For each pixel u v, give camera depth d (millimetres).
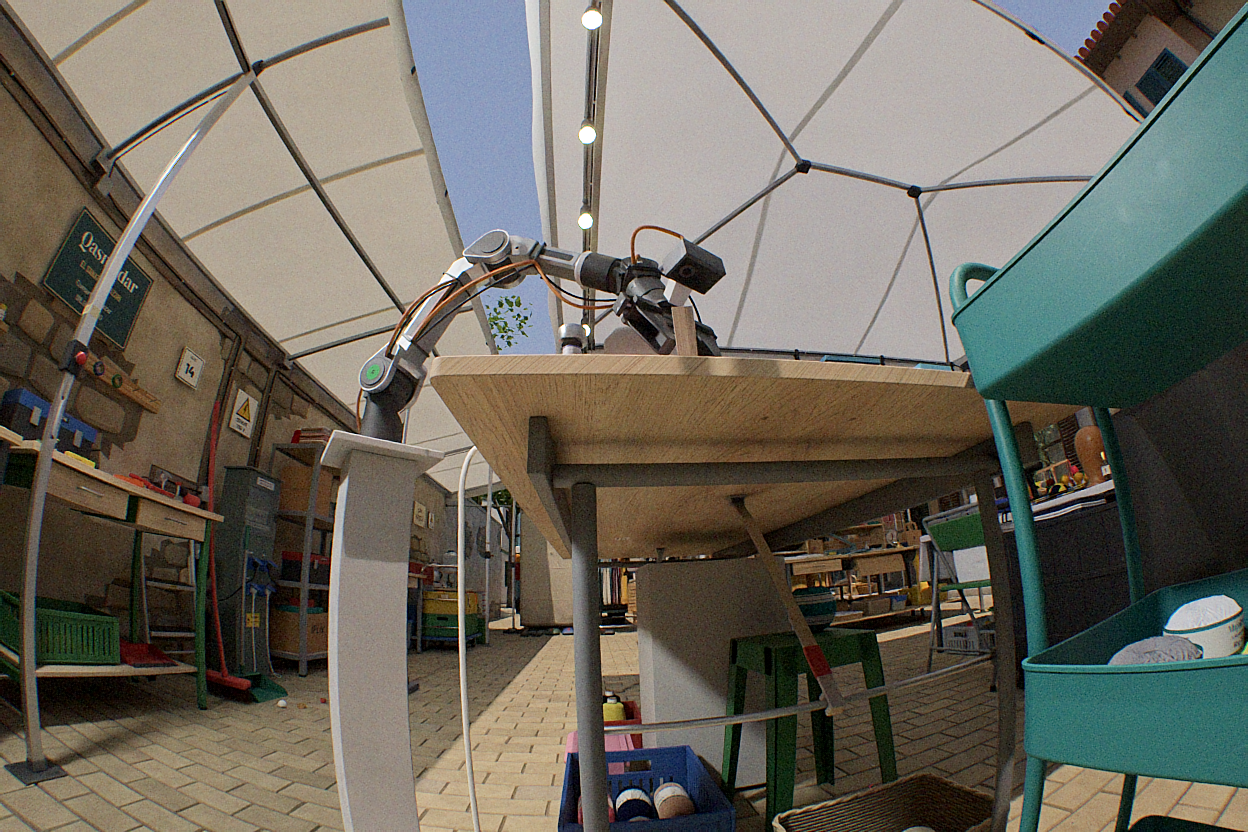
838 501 908
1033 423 480
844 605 4377
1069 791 493
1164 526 566
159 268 1357
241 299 2003
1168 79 1854
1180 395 508
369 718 476
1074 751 164
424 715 1672
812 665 457
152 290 1350
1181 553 502
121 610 1109
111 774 377
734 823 603
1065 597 1115
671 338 500
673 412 407
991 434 516
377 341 2887
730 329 2840
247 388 2238
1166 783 309
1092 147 1218
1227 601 153
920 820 576
